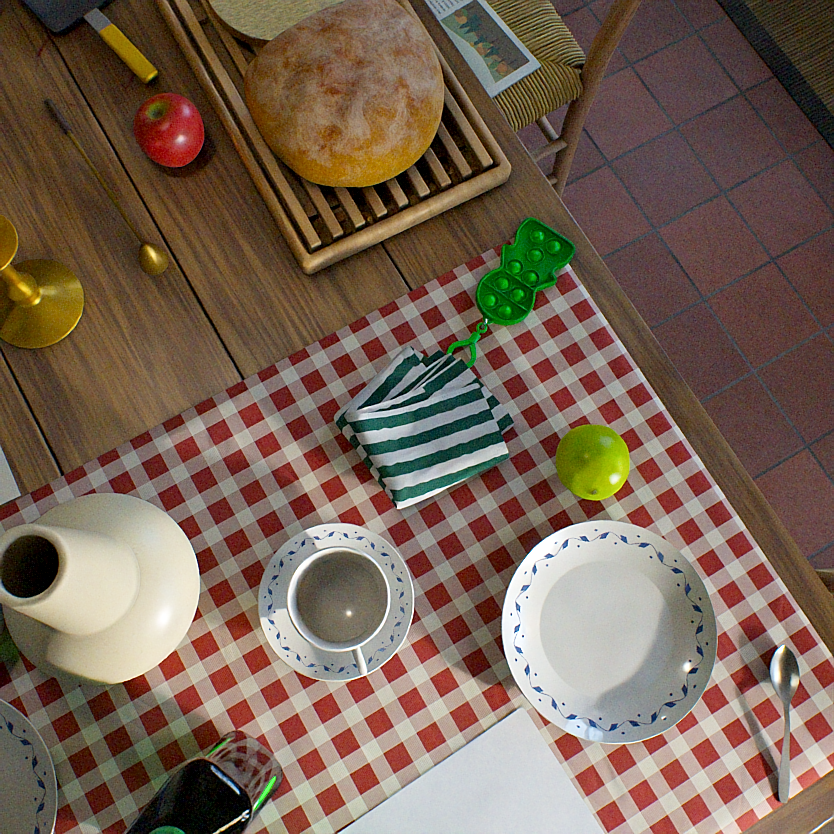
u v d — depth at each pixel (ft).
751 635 2.802
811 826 2.668
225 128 3.133
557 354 3.017
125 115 3.189
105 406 2.915
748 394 5.613
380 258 3.085
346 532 2.786
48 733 2.651
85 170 3.128
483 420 2.894
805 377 5.656
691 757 2.702
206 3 3.214
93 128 3.171
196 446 2.889
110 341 2.972
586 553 2.808
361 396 2.911
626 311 3.069
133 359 2.959
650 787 2.676
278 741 2.669
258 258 3.068
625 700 2.711
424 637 2.763
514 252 3.086
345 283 3.057
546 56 4.467
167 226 3.086
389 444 2.823
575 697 2.704
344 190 3.045
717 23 6.313
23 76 3.214
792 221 5.935
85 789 2.616
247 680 2.710
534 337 3.029
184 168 3.145
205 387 2.944
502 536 2.852
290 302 3.031
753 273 5.827
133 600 2.387
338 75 2.790
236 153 3.167
